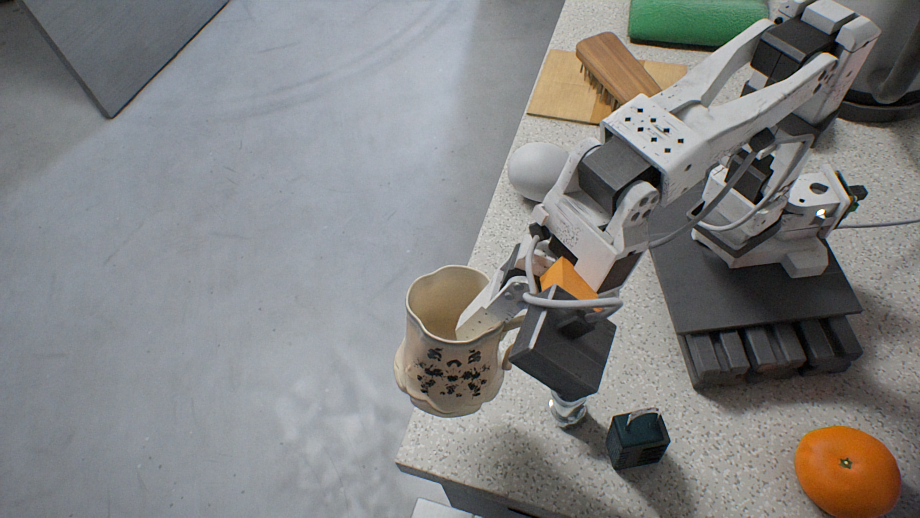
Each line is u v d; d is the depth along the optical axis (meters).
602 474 0.513
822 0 0.360
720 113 0.338
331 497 1.382
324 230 1.823
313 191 1.916
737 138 0.340
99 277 1.804
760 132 0.346
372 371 1.549
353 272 1.727
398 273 1.711
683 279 0.558
